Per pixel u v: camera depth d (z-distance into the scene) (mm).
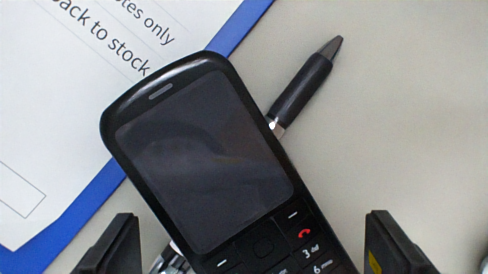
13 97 186
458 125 196
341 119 194
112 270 134
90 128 188
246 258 174
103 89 187
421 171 196
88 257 131
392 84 194
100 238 143
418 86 194
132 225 156
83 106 187
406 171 196
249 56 192
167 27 187
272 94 193
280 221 174
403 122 195
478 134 196
